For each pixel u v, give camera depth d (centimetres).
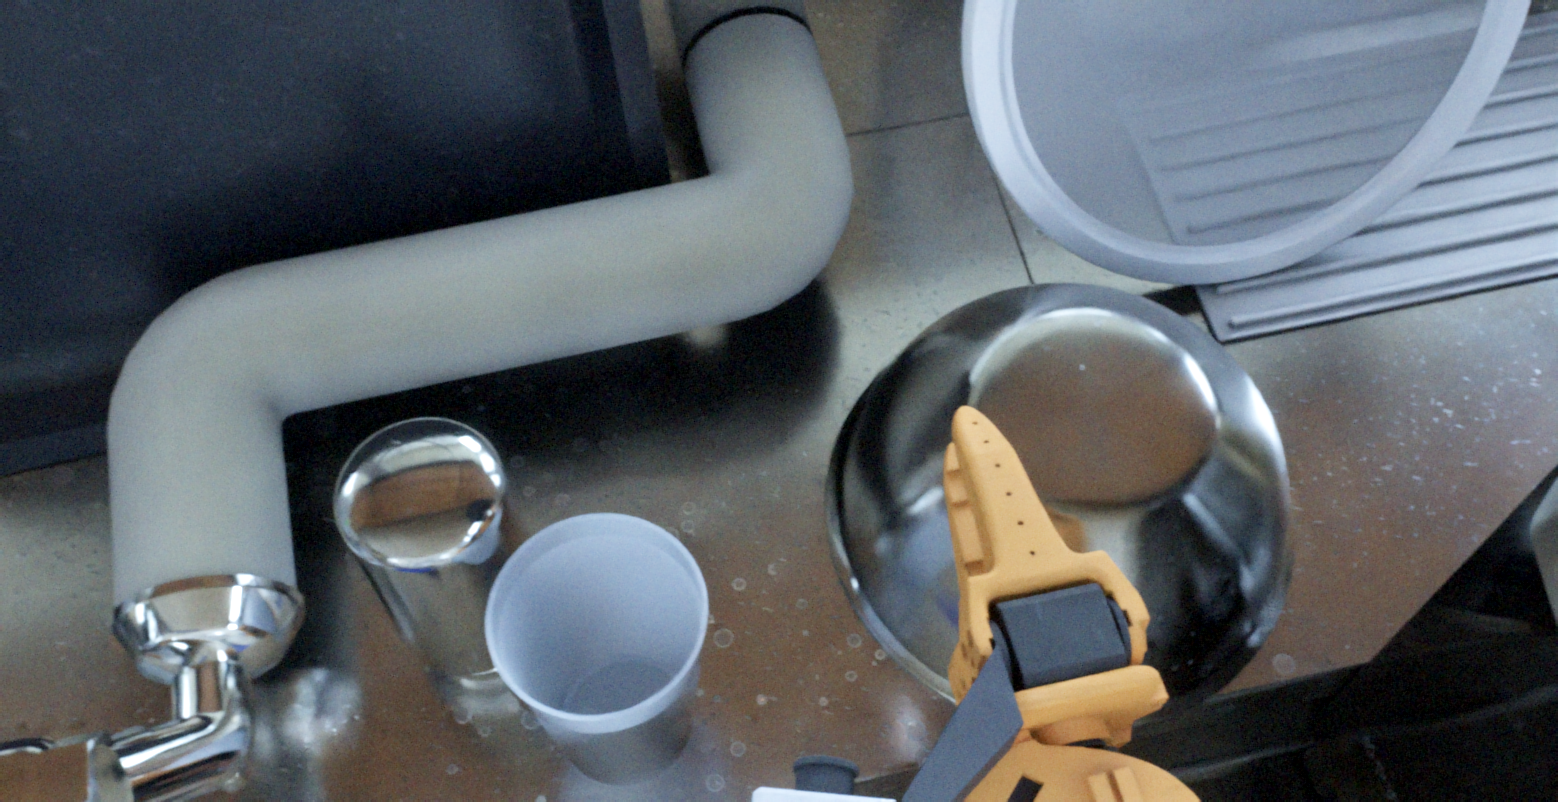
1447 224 68.1
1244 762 68.1
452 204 62.1
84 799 47.4
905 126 71.0
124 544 53.1
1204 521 53.6
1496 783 50.5
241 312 56.2
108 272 60.3
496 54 59.0
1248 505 54.8
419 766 56.4
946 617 55.3
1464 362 65.1
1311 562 60.7
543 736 57.0
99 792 48.2
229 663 52.4
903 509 55.6
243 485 54.2
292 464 62.3
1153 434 54.0
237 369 56.0
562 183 62.7
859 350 65.2
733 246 57.7
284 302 56.4
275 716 57.3
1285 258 65.7
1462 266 67.1
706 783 56.2
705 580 60.0
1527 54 72.8
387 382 58.0
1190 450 53.7
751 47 61.6
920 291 66.6
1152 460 53.5
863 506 57.7
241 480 54.2
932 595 55.3
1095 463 53.4
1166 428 54.1
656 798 55.9
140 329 61.9
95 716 57.3
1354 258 66.7
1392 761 57.3
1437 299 66.6
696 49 63.0
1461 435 63.4
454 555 47.9
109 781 49.1
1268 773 68.0
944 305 66.3
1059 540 43.4
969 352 56.3
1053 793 41.1
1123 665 41.6
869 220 68.4
